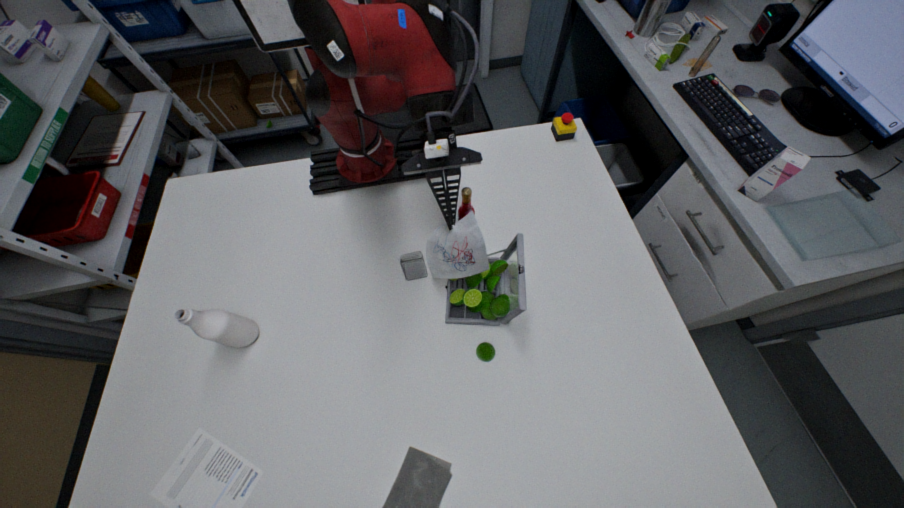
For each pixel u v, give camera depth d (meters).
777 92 1.086
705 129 1.016
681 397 0.766
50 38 1.061
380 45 0.417
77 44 1.121
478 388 0.785
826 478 1.326
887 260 0.800
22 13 1.288
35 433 1.119
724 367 1.530
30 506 1.070
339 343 0.843
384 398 0.780
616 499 0.680
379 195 1.059
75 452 1.219
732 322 1.625
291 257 0.962
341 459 0.725
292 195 1.067
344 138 0.892
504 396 0.776
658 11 1.162
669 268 1.211
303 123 2.044
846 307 1.162
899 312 1.037
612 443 0.726
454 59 0.473
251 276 0.936
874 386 1.137
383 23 0.410
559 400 0.769
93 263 0.982
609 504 0.677
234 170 1.123
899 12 0.815
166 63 2.038
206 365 0.825
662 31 1.243
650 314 0.858
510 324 0.855
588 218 0.999
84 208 1.031
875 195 0.888
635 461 0.710
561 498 0.683
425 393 0.783
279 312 0.885
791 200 0.887
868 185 0.875
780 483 1.322
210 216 1.037
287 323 0.870
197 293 0.916
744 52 1.155
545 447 0.726
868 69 0.878
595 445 0.725
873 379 1.136
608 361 0.806
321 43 0.402
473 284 0.855
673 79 1.128
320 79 0.695
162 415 0.774
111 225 1.119
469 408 0.766
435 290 0.903
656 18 1.183
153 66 1.925
